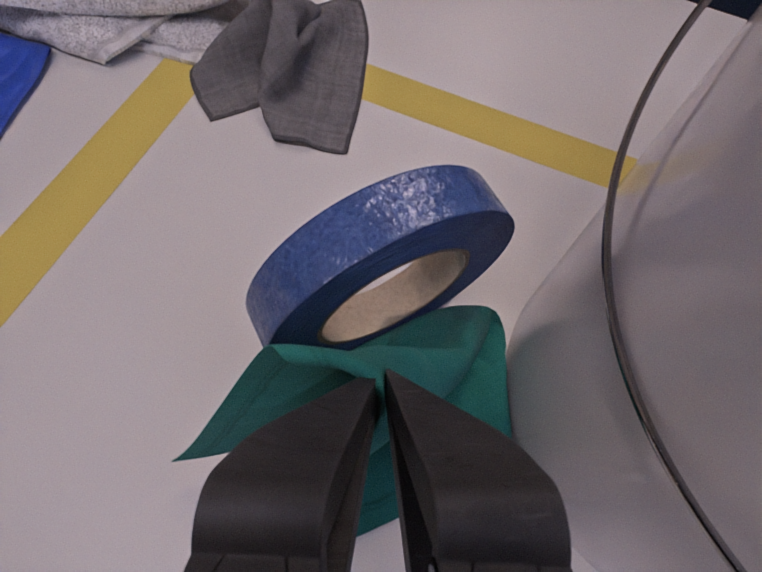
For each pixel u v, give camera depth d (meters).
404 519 0.102
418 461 0.080
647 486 0.140
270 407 0.177
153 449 0.235
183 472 0.232
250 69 0.341
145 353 0.255
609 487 0.163
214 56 0.329
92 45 0.328
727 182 0.101
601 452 0.161
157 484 0.229
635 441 0.139
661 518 0.140
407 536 0.099
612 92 0.381
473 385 0.254
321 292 0.159
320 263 0.156
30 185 0.293
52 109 0.319
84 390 0.244
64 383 0.245
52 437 0.233
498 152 0.342
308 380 0.167
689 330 0.111
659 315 0.122
